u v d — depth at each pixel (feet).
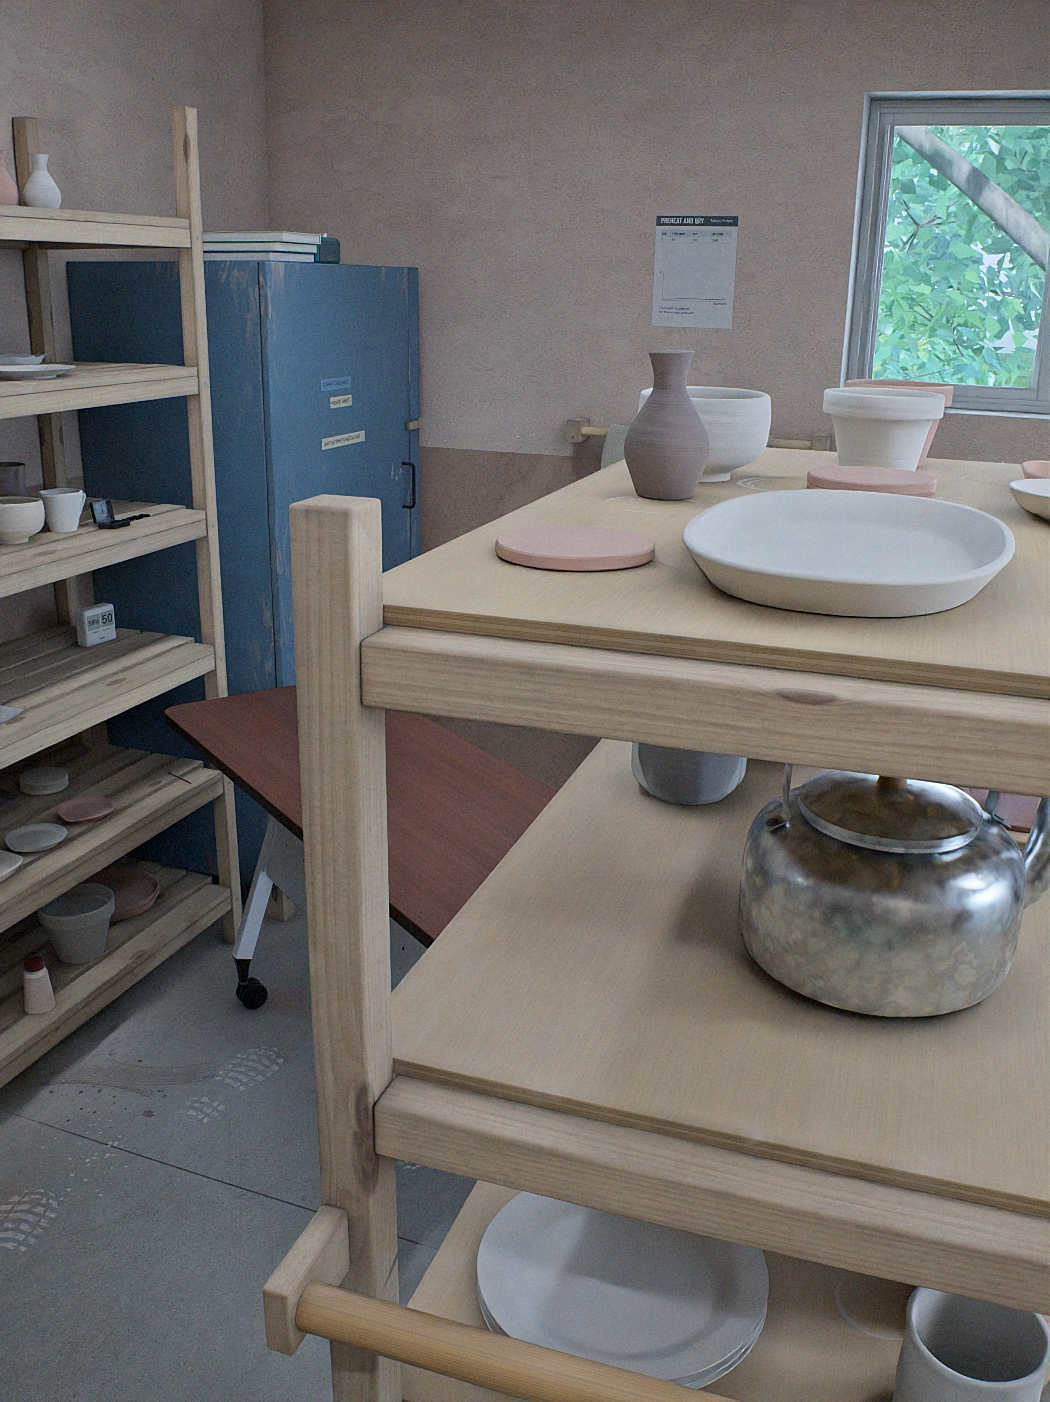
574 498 3.417
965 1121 2.392
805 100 9.660
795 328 10.215
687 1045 2.630
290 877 8.461
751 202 10.040
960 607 2.317
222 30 10.536
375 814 2.325
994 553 2.491
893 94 9.543
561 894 3.280
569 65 10.227
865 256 10.225
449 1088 2.536
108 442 9.518
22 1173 7.320
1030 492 3.171
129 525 8.209
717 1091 2.478
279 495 9.190
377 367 10.350
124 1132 7.720
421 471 11.837
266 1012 9.063
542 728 2.097
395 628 2.242
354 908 2.324
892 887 2.582
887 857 2.638
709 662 2.076
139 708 10.192
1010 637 2.120
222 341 8.893
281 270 8.797
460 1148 2.435
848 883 2.610
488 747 12.474
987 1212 2.202
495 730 12.387
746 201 10.052
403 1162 7.529
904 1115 2.409
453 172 10.858
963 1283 2.153
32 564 7.267
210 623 9.115
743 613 2.238
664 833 3.660
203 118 10.478
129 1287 6.497
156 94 9.864
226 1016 8.999
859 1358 3.015
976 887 2.598
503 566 2.572
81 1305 6.363
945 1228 2.164
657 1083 2.501
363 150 11.093
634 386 10.851
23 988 8.396
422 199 11.033
